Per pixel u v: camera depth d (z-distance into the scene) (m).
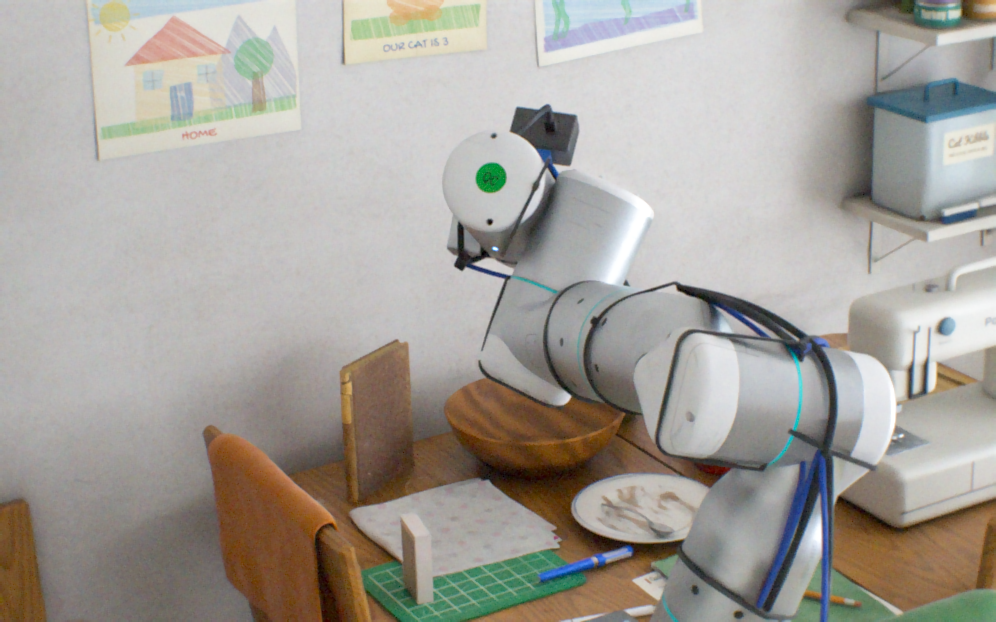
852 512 2.628
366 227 2.788
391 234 2.811
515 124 2.110
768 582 1.583
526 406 2.881
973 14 3.010
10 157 2.504
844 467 1.589
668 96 2.980
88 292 2.609
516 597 2.439
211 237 2.674
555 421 2.864
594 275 1.899
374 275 2.817
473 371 2.948
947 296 2.569
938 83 3.099
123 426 2.690
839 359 1.584
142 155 2.591
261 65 2.637
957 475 2.583
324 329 2.801
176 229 2.645
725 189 3.085
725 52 3.009
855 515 2.620
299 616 2.380
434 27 2.749
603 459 2.803
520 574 2.493
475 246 2.049
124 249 2.617
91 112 2.540
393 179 2.787
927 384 2.564
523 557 2.534
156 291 2.657
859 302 2.570
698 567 1.614
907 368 2.546
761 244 3.152
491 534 2.585
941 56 3.226
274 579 2.415
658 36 2.938
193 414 2.737
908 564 2.492
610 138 2.950
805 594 2.404
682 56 2.972
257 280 2.727
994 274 2.638
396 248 2.822
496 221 1.901
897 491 2.545
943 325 2.540
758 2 3.013
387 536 2.592
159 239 2.637
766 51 3.047
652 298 1.687
